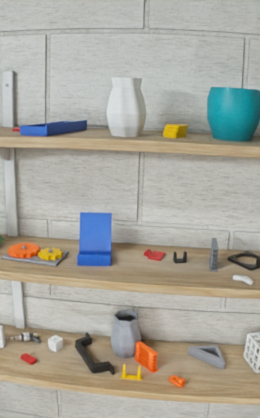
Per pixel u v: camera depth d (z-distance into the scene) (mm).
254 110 663
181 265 784
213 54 769
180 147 633
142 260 804
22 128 678
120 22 771
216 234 870
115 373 829
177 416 1021
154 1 753
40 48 802
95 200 879
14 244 862
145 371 838
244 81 780
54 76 815
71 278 717
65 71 810
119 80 658
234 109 657
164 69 788
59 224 904
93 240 810
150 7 757
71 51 797
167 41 772
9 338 933
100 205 881
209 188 844
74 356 881
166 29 769
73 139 648
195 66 779
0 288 969
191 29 761
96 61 798
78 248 855
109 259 769
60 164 866
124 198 870
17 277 729
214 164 829
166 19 760
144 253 822
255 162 818
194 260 809
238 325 924
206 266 782
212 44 763
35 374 811
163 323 943
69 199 885
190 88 792
